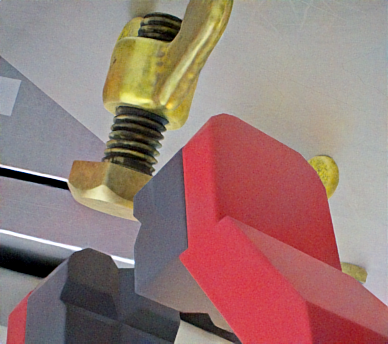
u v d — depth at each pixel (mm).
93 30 166
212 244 93
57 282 119
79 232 577
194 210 99
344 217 268
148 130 136
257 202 101
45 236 582
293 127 193
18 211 589
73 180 135
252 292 84
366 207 248
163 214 104
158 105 133
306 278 86
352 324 80
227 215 96
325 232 107
